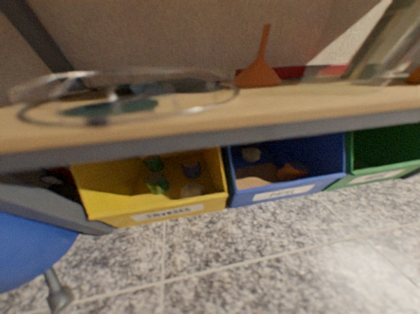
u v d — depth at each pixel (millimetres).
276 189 327
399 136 418
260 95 202
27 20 243
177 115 130
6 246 196
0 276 201
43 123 122
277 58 404
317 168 390
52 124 121
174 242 316
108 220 292
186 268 274
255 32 348
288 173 411
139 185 469
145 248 308
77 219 253
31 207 188
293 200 397
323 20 354
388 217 343
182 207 310
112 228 342
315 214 358
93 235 337
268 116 136
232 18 321
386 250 285
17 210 186
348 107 146
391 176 417
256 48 375
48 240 251
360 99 159
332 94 187
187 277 262
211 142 153
